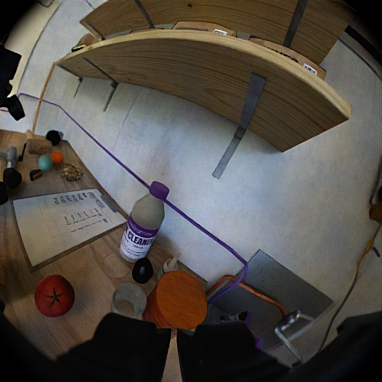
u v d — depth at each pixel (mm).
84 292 142
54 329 63
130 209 418
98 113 446
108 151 418
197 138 323
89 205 320
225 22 207
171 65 172
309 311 239
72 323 89
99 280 180
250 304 308
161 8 206
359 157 173
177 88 255
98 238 259
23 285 67
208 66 138
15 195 138
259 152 279
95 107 453
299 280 255
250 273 302
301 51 163
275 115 153
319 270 240
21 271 77
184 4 179
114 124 413
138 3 182
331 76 166
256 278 297
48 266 124
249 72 111
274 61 78
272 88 111
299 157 246
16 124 359
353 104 154
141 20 273
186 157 337
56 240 169
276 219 280
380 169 130
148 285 240
